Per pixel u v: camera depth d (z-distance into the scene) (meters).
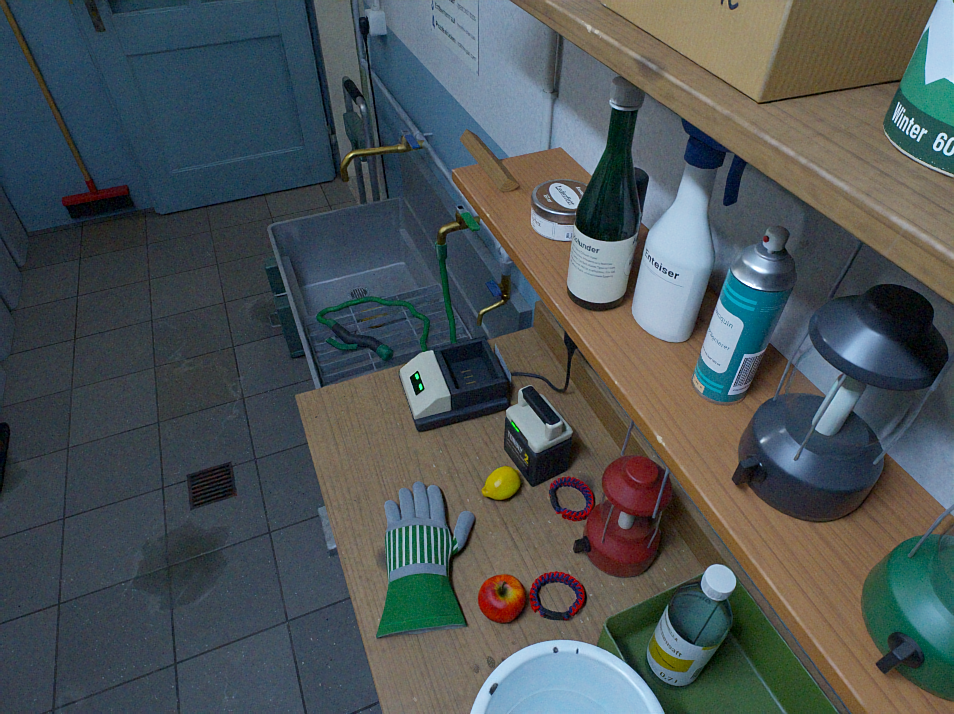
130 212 3.247
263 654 1.695
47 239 3.077
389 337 1.739
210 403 2.327
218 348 2.533
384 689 0.849
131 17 2.615
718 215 0.748
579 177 0.986
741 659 0.871
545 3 0.558
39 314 2.681
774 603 0.519
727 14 0.404
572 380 1.244
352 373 1.658
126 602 1.795
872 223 0.319
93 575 1.852
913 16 0.392
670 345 0.718
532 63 1.077
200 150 3.087
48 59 2.694
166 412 2.296
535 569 0.971
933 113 0.329
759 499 0.574
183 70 2.829
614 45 0.480
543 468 1.045
